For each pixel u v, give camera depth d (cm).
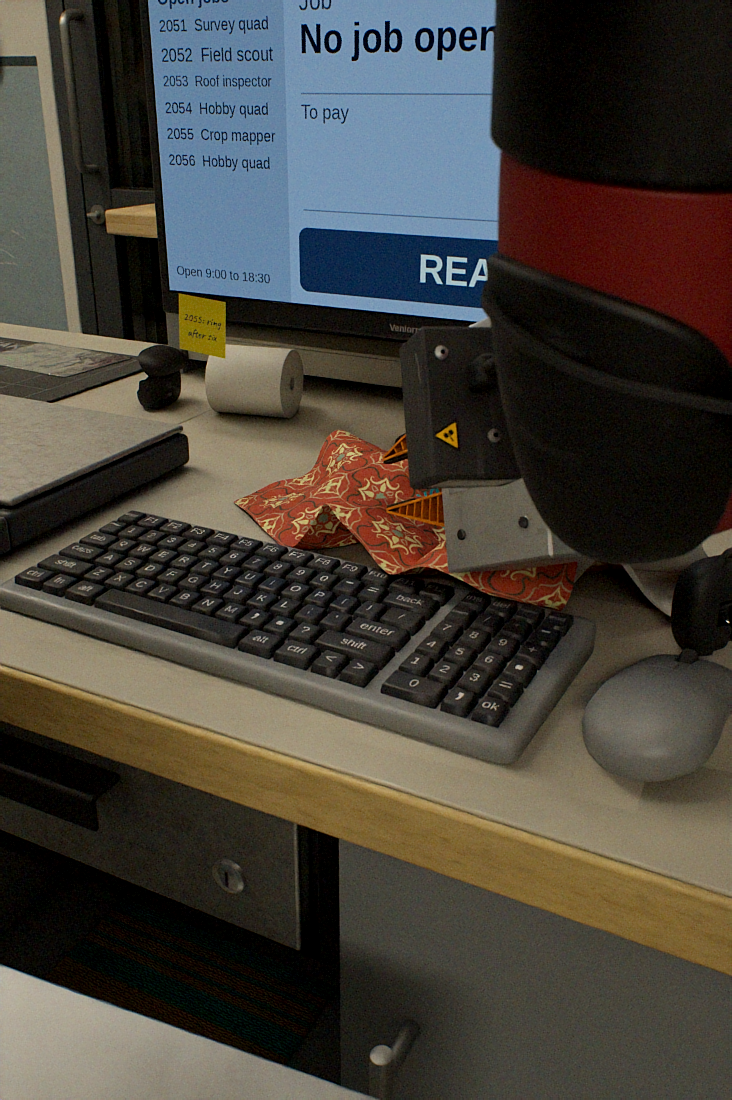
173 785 58.2
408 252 79.3
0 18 280.6
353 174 79.1
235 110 81.7
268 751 50.4
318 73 77.4
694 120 22.5
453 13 71.4
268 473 87.2
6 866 99.1
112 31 279.6
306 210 82.0
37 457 78.6
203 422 100.7
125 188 284.1
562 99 23.7
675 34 21.7
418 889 50.4
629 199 24.2
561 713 53.5
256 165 82.6
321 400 108.1
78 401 107.3
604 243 25.0
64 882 107.1
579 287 25.9
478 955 50.1
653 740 46.4
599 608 64.5
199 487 84.0
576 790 47.6
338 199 80.4
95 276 298.3
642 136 23.0
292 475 86.8
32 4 274.3
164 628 59.0
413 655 54.8
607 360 26.4
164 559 65.6
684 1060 46.6
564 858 44.0
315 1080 35.4
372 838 48.9
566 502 30.9
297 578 63.0
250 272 86.5
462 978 51.2
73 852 65.1
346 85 76.8
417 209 77.7
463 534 55.7
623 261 25.0
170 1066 35.9
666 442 27.6
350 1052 57.4
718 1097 46.4
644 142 23.1
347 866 52.1
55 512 74.0
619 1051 48.2
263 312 87.4
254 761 50.7
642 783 48.1
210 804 57.3
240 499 80.9
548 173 25.3
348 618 58.6
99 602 61.1
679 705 47.6
